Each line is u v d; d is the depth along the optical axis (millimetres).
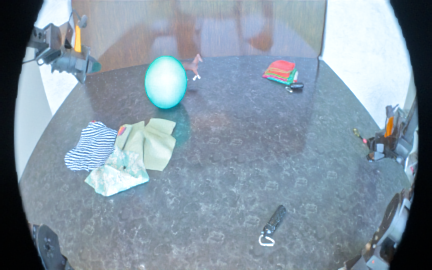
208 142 694
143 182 570
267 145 675
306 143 673
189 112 820
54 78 1230
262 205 518
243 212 507
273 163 618
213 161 634
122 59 1184
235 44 1193
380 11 1046
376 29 1140
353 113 796
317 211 488
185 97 901
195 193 553
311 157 626
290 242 438
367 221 434
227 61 1170
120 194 547
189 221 493
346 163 595
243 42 1188
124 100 916
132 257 418
